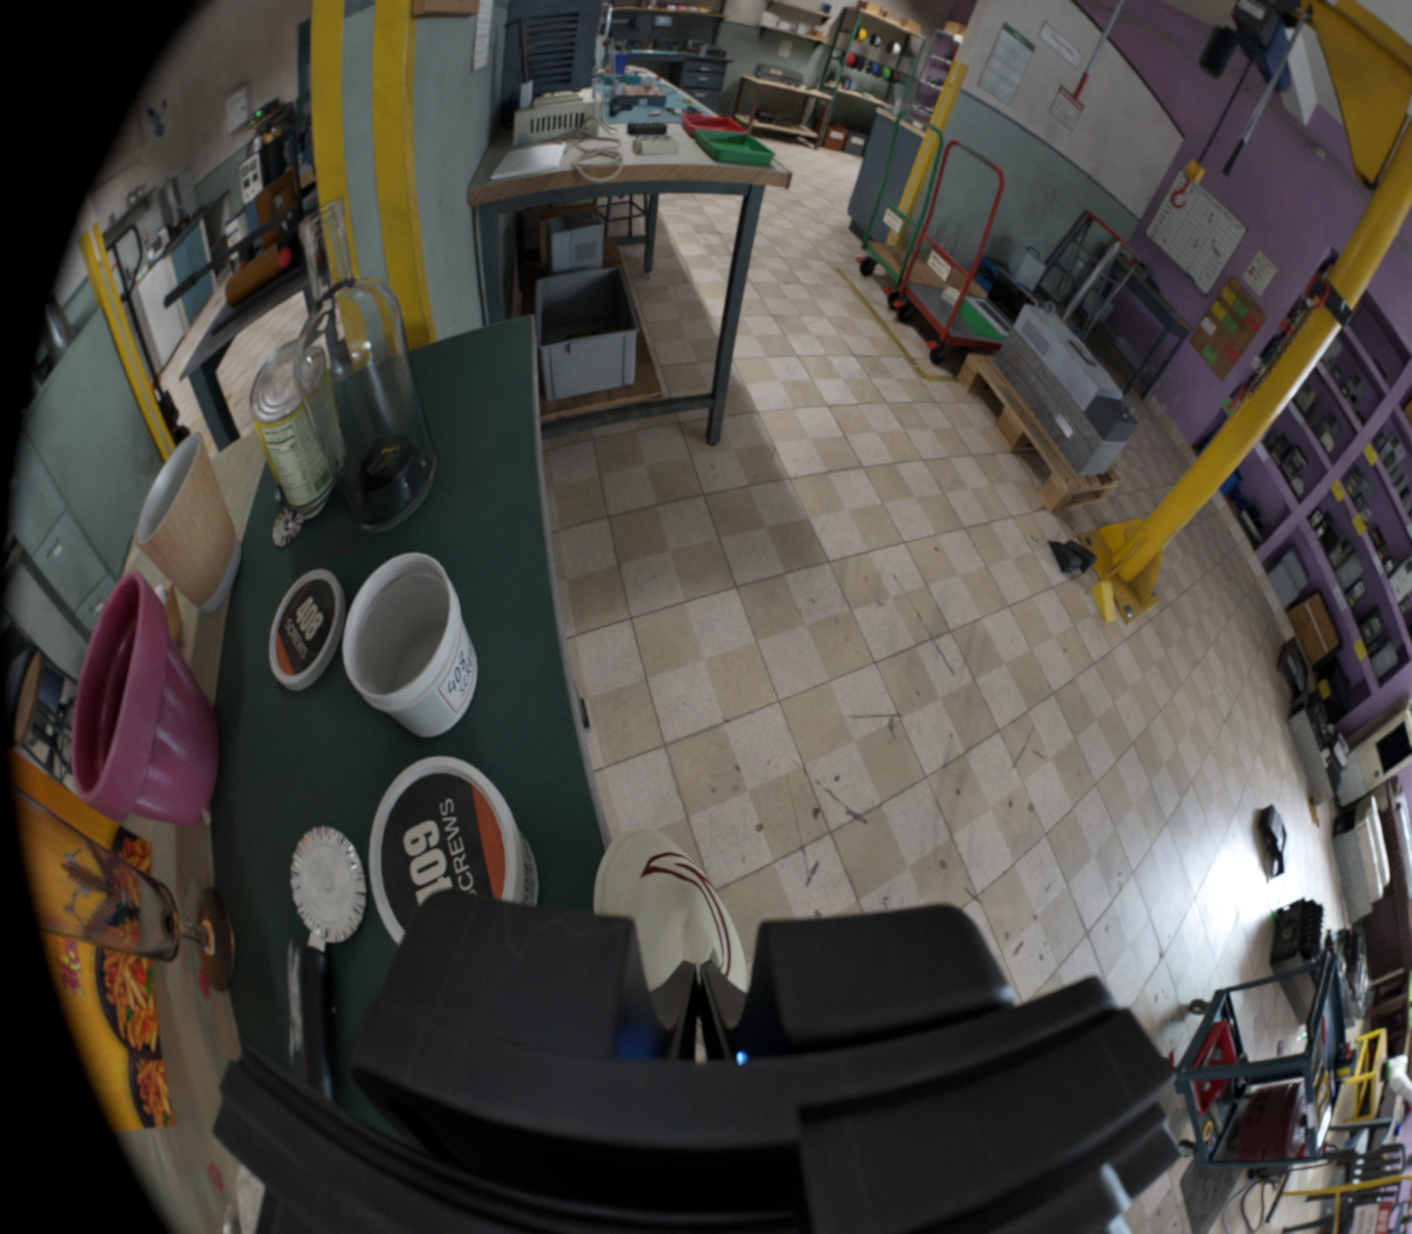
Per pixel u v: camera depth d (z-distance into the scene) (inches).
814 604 53.36
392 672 8.70
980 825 47.34
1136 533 71.49
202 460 4.40
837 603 54.37
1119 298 133.21
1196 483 58.40
